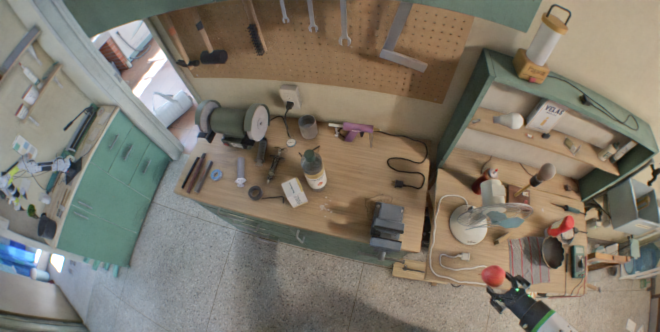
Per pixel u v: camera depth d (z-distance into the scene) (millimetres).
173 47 845
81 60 953
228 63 875
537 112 666
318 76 860
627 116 479
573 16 373
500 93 706
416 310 1547
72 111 1260
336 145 1085
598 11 314
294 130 1133
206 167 1061
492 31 534
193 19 628
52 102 1048
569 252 802
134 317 1565
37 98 830
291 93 966
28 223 979
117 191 1552
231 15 660
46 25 617
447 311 1522
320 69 827
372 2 553
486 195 713
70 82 1164
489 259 840
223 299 1644
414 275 1601
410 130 1049
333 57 764
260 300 1637
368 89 864
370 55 723
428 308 1545
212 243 1828
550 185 939
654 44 250
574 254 770
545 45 423
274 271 1721
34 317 926
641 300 1175
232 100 1139
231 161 1088
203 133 1014
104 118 1365
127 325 1529
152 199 2024
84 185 1230
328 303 1611
